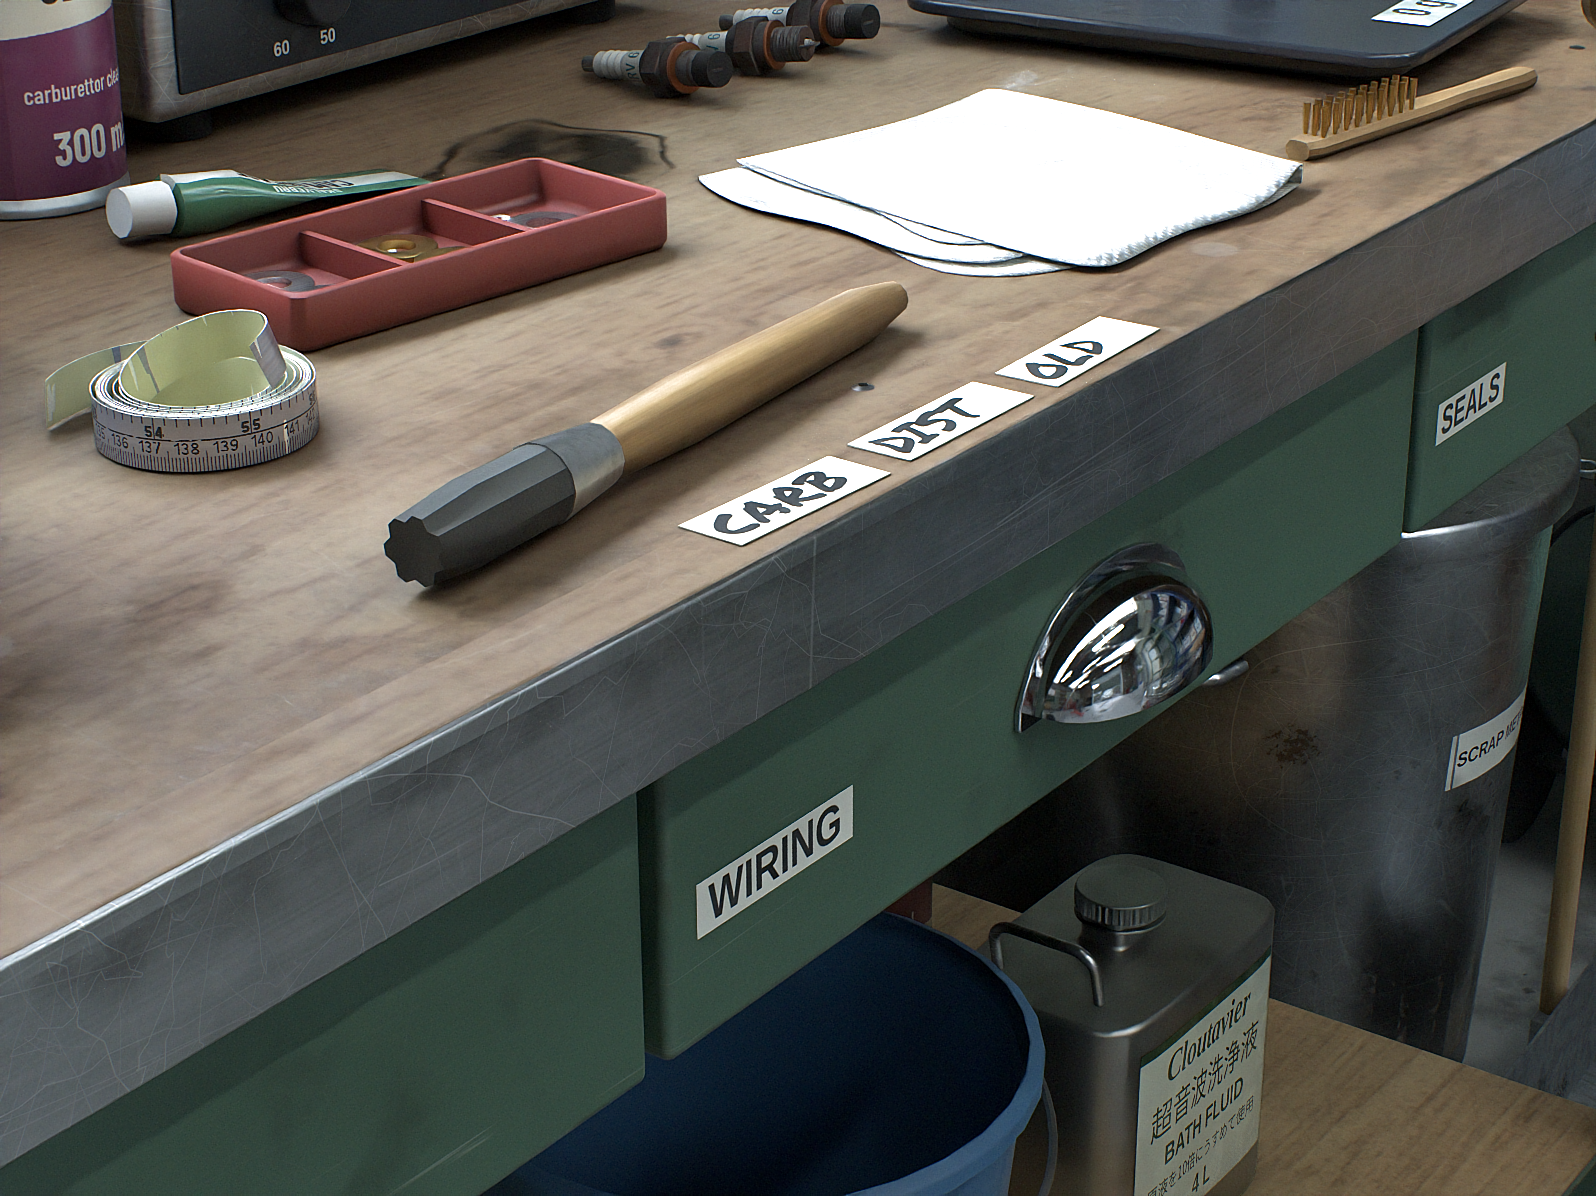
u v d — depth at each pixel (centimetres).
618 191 94.4
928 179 98.7
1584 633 190.7
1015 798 88.5
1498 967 223.1
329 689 64.0
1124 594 88.8
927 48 118.6
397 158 103.7
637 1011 74.8
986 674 85.3
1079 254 91.5
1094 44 116.7
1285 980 196.3
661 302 88.6
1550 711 226.8
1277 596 100.4
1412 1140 167.2
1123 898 152.1
